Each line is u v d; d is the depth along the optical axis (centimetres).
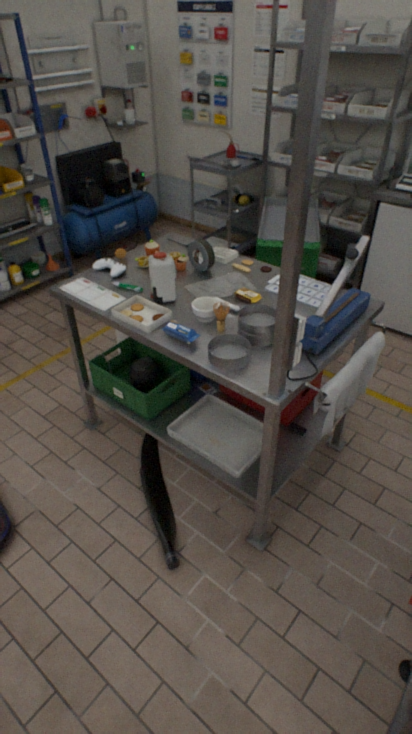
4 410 268.2
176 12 375.8
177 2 369.9
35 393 279.4
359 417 260.1
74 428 256.2
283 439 210.3
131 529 207.1
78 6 349.2
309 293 198.5
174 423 213.4
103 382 229.9
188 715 154.0
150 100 431.1
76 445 246.4
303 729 150.9
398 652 167.9
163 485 224.1
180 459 237.9
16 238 343.5
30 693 159.6
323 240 375.2
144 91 422.3
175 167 453.1
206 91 390.5
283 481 192.1
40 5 329.0
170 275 187.6
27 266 375.2
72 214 383.2
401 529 205.7
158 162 464.1
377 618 176.8
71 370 296.2
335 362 299.3
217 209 382.9
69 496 221.2
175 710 155.1
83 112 383.5
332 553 197.2
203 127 410.6
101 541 202.8
